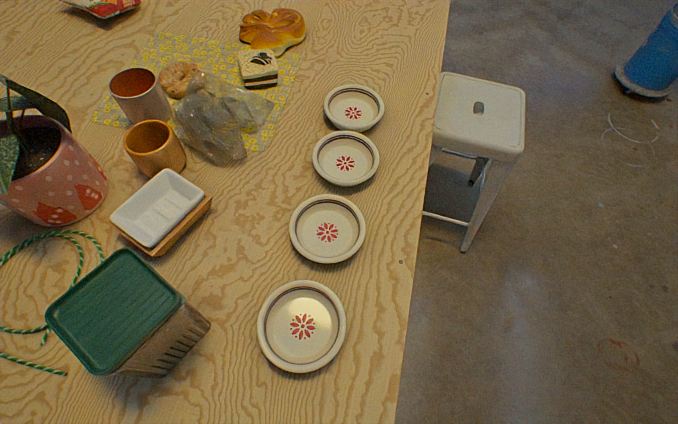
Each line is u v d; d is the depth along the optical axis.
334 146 0.638
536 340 1.366
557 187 1.753
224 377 0.445
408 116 0.698
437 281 1.471
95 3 0.764
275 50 0.757
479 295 1.449
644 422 1.239
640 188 1.774
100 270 0.371
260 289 0.505
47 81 0.702
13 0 0.836
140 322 0.348
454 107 1.122
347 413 0.431
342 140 0.638
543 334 1.379
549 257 1.552
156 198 0.544
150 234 0.517
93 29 0.793
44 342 0.454
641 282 1.511
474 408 1.237
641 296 1.479
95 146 0.624
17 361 0.440
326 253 0.531
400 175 0.622
